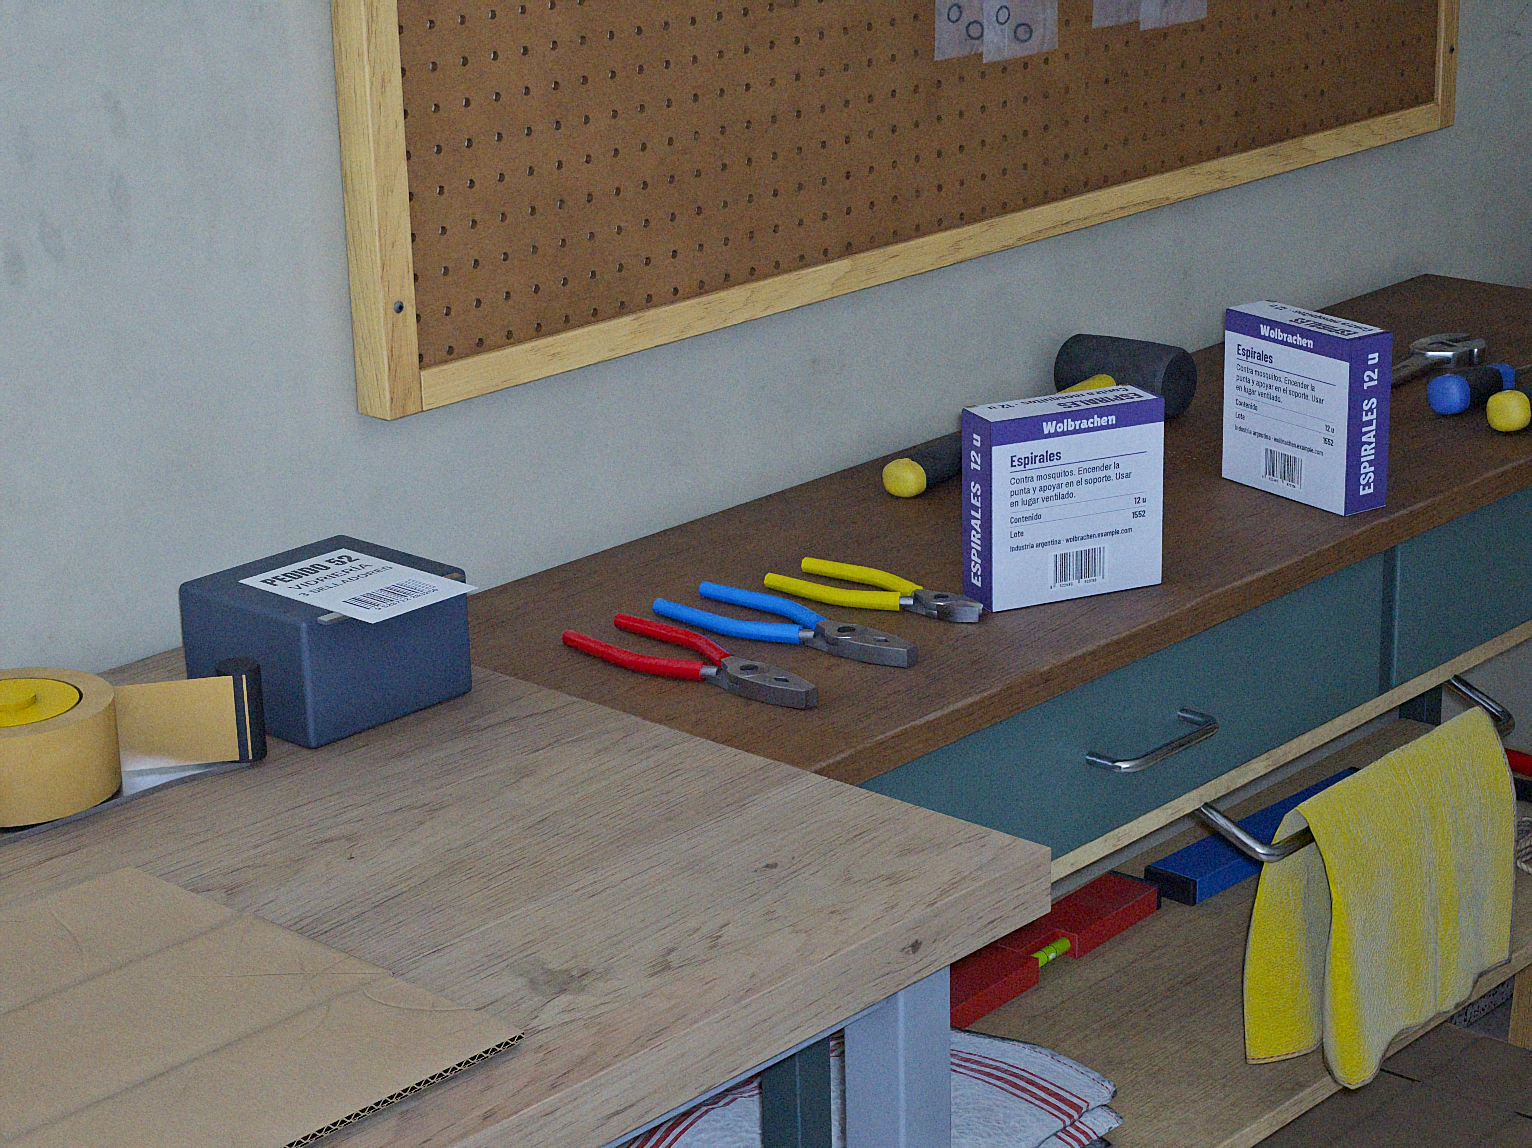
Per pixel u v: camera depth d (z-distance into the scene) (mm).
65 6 1728
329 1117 1283
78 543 1807
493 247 1969
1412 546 2224
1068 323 2479
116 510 1822
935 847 1553
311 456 1924
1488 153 2916
